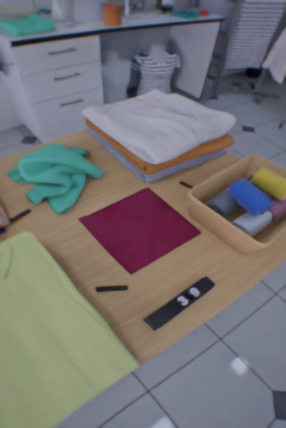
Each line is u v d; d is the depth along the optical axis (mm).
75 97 1519
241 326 1113
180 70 2189
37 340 327
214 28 1689
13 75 1340
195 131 564
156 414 881
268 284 1249
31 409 276
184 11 1561
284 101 2555
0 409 274
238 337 1081
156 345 413
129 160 615
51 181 540
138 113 661
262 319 1136
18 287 375
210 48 1816
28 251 415
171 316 442
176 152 553
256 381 966
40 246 424
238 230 467
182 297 442
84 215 574
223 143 646
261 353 1038
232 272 507
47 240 529
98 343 331
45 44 1154
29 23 1164
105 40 1767
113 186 633
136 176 659
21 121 1969
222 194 563
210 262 518
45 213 572
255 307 1172
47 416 273
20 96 1489
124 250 521
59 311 357
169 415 881
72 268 494
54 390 291
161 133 554
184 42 1956
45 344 325
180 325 437
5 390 285
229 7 2117
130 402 902
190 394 929
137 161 594
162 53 1861
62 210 562
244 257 529
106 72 1690
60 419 276
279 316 1146
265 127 2169
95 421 857
